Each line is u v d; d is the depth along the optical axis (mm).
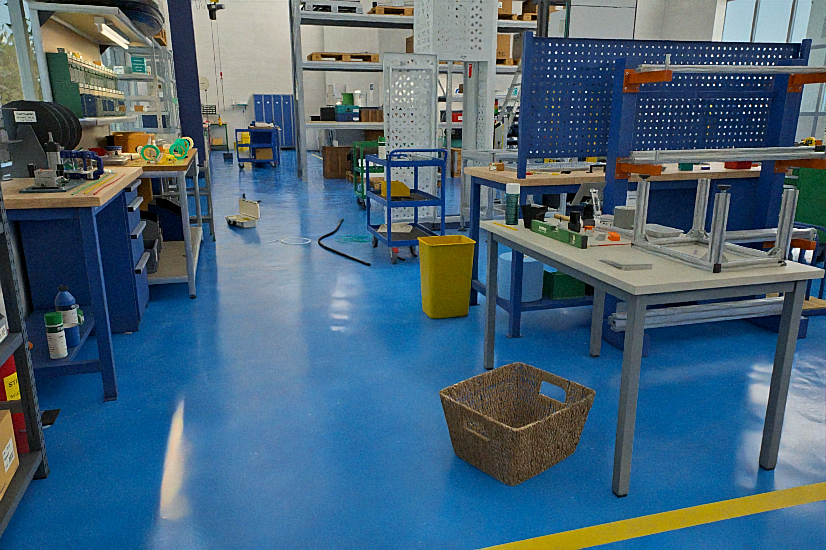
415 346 3415
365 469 2241
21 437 2280
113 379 2777
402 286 4595
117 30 4605
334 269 5091
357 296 4343
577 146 3383
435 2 6337
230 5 20048
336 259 5438
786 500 2083
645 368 3131
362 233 6612
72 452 2365
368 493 2101
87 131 4744
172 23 11283
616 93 3240
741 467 2270
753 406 2737
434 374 3050
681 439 2457
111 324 3596
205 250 5782
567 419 2201
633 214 2723
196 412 2668
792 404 2759
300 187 10654
